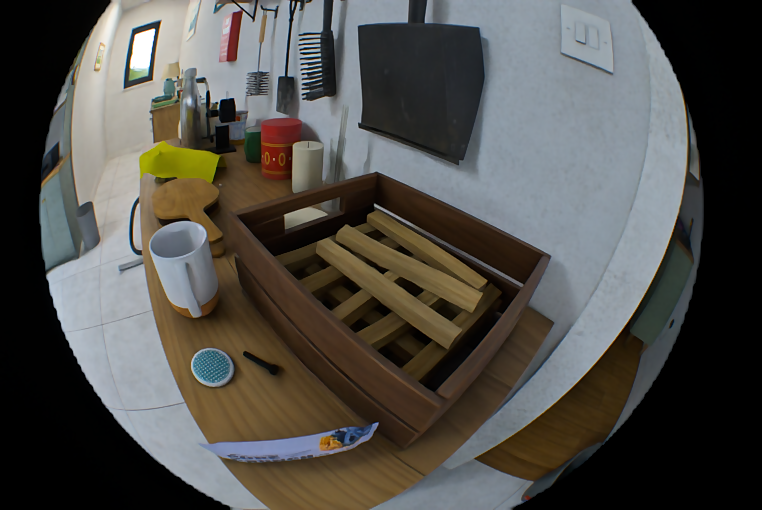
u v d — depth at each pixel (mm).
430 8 410
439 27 323
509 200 412
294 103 798
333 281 337
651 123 190
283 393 257
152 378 766
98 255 1293
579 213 327
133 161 2899
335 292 342
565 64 284
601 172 288
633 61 186
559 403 855
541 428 751
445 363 291
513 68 347
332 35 564
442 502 482
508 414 447
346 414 247
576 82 281
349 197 451
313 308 220
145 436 406
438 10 401
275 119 742
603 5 178
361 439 201
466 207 474
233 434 190
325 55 596
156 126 1965
